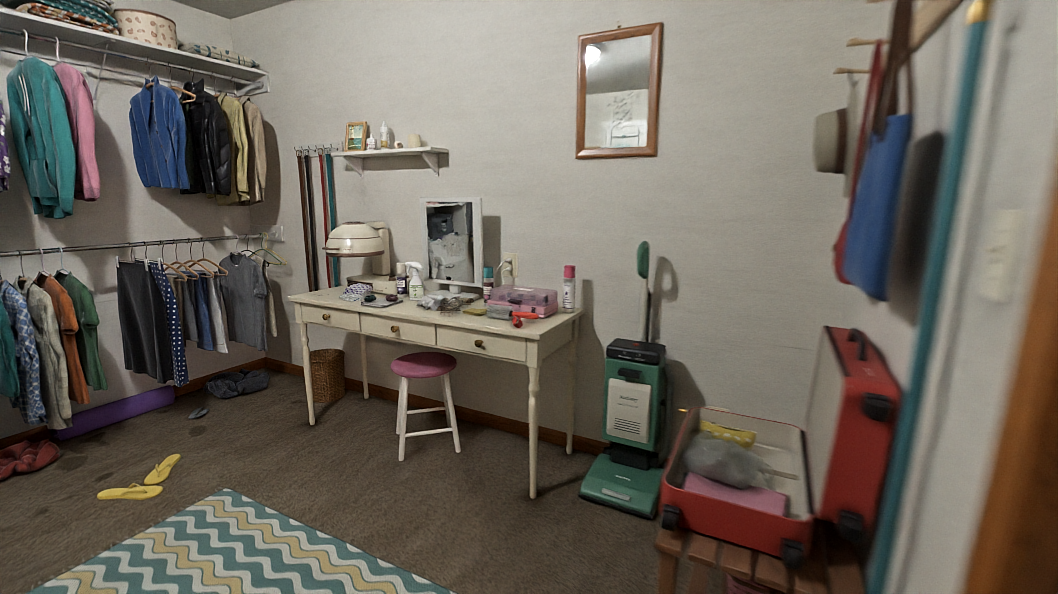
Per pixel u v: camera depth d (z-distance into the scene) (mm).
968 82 647
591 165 2134
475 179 2433
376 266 2725
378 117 2661
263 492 2050
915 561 769
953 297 738
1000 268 583
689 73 1880
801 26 1681
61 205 2101
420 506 1966
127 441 2465
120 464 2251
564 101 2141
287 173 3102
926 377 731
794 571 1032
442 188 2540
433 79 2446
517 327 1901
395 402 2971
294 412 2822
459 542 1760
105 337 2679
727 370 2012
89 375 2326
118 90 2619
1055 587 482
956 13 851
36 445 2265
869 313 1321
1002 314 578
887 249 870
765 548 1071
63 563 1630
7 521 1837
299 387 3196
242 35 3077
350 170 2832
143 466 2237
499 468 2249
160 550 1697
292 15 2836
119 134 2644
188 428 2614
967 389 653
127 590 1518
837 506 985
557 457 2347
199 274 2733
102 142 2579
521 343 1895
